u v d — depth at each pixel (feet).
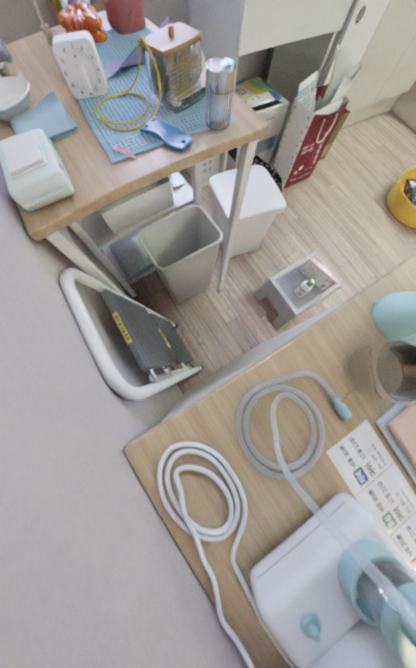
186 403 1.204
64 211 0.871
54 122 0.976
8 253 0.658
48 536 0.304
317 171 3.984
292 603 0.432
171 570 0.513
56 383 0.553
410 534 0.592
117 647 0.282
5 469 0.306
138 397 0.931
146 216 2.113
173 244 2.582
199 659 0.398
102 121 0.965
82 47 0.837
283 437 0.670
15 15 1.850
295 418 0.684
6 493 0.286
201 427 0.675
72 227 1.620
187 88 0.985
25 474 0.331
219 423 0.679
